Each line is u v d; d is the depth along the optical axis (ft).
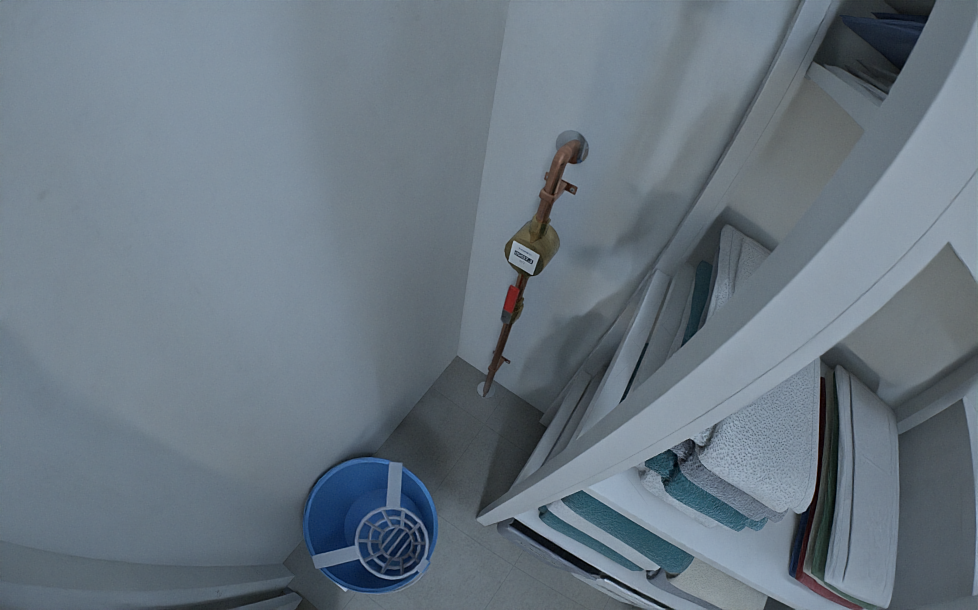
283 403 1.614
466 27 1.222
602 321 2.415
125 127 0.489
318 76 0.863
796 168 1.094
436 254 2.244
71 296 0.533
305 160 1.019
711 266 1.487
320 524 2.429
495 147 1.965
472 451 3.495
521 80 1.586
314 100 0.907
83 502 0.695
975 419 0.773
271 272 1.153
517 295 2.339
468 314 3.351
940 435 0.924
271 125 0.837
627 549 1.602
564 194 1.927
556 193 1.781
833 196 0.285
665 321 1.484
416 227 1.858
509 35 1.438
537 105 1.641
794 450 0.746
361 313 1.848
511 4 1.313
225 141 0.743
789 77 0.827
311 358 1.649
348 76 0.951
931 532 0.713
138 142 0.536
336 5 0.743
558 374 3.157
